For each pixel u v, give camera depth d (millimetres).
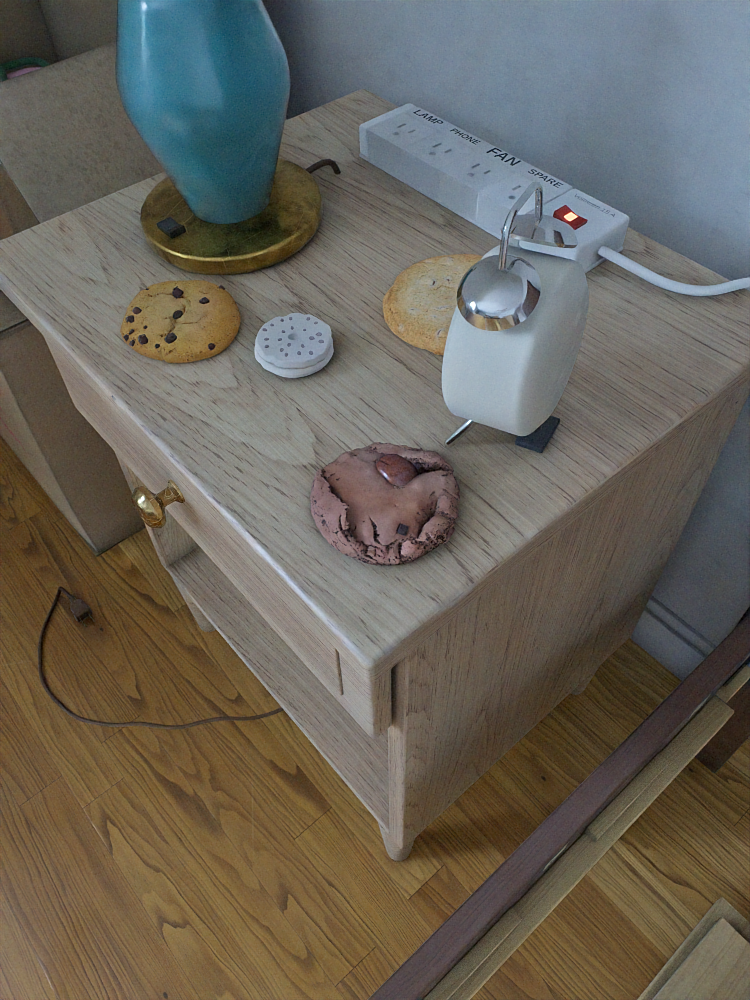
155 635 1099
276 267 601
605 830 648
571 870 641
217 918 880
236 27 491
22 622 1116
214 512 471
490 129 805
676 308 562
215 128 517
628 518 600
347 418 502
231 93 506
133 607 1127
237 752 995
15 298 594
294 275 594
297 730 1011
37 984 844
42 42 1141
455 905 883
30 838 936
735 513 828
